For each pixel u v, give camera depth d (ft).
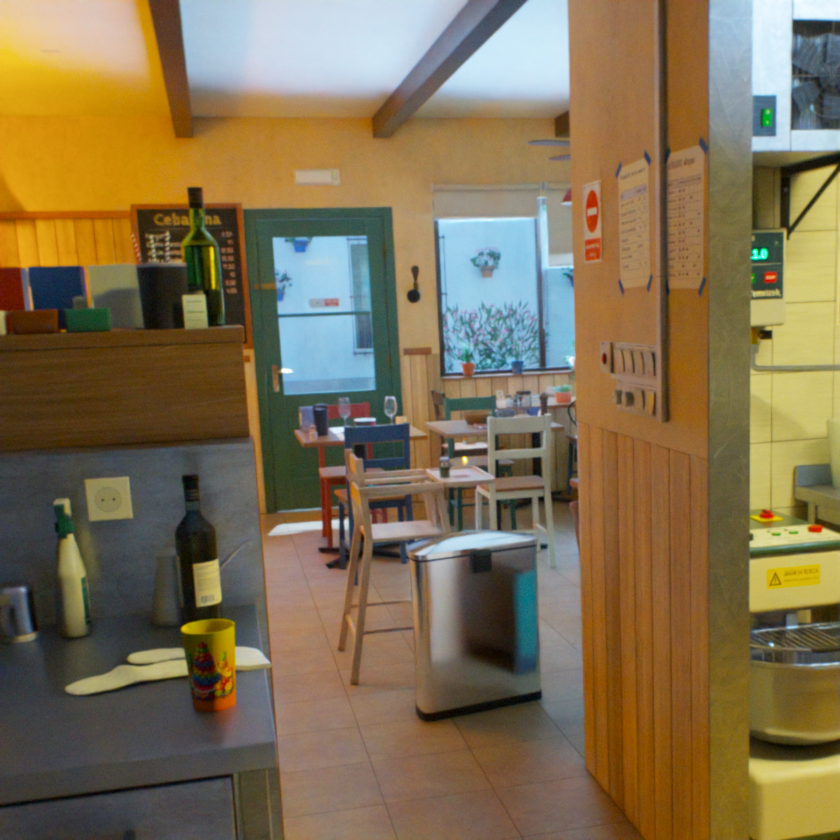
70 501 7.448
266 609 7.878
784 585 9.681
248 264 26.381
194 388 7.870
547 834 10.456
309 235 26.642
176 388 7.841
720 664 8.563
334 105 24.794
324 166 26.464
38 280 8.072
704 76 7.848
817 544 9.671
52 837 5.144
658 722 9.690
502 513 26.392
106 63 19.960
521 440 28.718
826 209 10.993
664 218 8.686
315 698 14.334
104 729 5.555
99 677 6.268
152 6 14.604
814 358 11.227
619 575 10.385
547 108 26.176
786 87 9.419
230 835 5.342
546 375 28.592
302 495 27.617
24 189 25.035
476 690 13.587
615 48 9.446
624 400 9.605
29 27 17.340
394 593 19.416
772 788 9.187
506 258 46.372
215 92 22.889
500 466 23.811
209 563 7.094
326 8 16.783
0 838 5.089
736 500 8.367
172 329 7.790
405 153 26.855
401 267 27.274
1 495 7.341
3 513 7.362
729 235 8.009
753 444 11.225
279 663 15.809
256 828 5.412
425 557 13.021
